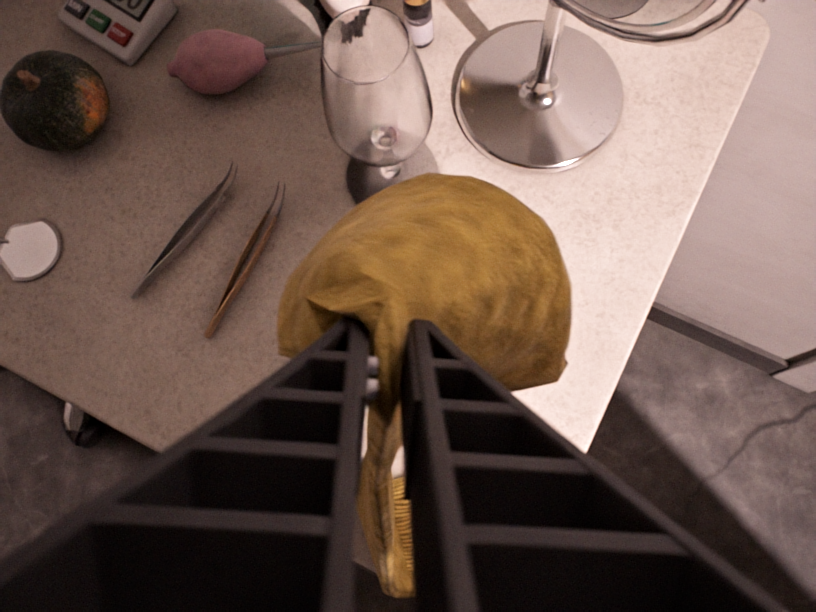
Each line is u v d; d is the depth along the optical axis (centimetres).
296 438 10.9
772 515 113.4
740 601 7.4
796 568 111.3
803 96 58.4
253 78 52.8
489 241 16.2
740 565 112.0
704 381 119.2
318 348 12.4
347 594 6.8
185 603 8.1
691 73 50.2
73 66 49.1
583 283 47.2
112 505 7.8
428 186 17.9
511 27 51.3
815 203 71.1
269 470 9.2
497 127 49.2
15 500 123.1
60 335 49.0
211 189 50.9
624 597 8.2
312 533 7.7
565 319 18.5
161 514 7.8
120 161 52.0
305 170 50.7
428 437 9.9
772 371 117.0
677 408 118.5
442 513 8.2
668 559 8.0
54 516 121.9
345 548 7.5
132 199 51.1
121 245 50.3
